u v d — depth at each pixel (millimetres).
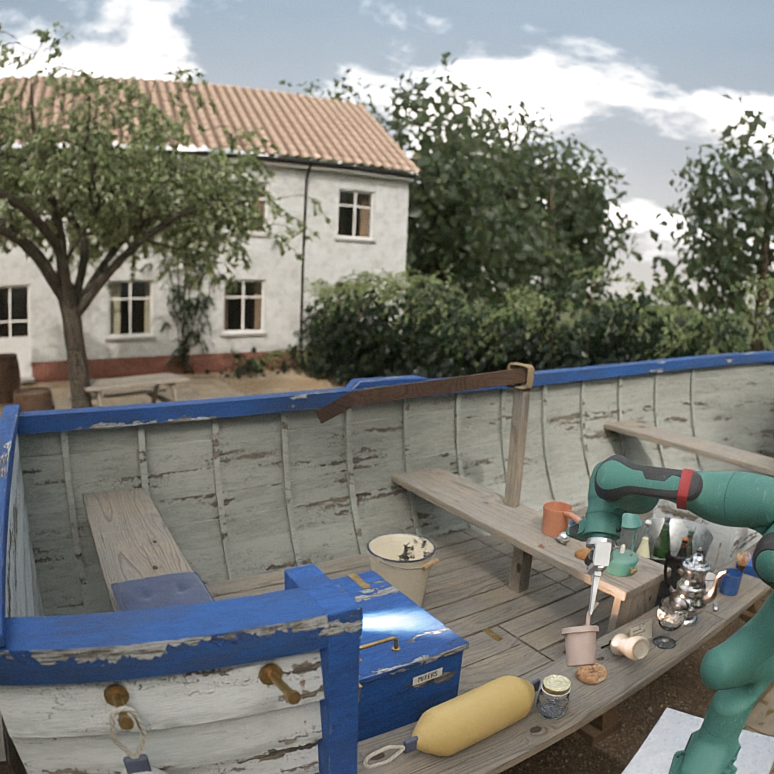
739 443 3869
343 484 2761
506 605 2236
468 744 1191
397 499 2895
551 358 8146
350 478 2759
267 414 2548
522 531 2244
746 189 14273
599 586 1836
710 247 17400
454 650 1436
